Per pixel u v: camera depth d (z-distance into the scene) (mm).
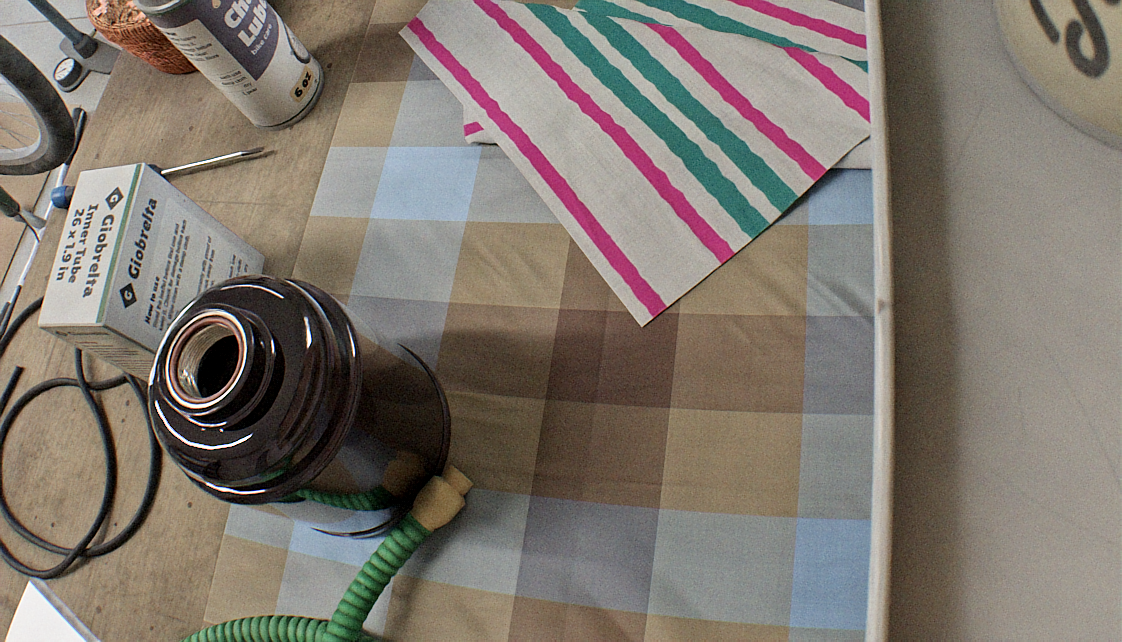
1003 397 107
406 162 515
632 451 388
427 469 391
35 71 1216
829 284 408
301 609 379
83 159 595
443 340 444
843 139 439
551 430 403
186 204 442
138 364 414
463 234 478
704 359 404
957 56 137
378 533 390
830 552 340
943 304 116
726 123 468
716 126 468
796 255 421
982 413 106
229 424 314
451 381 430
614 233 453
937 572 97
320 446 325
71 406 479
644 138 471
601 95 501
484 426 413
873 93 125
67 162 1856
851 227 421
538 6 538
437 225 485
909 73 138
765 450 372
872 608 88
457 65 544
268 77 524
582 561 364
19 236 1814
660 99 489
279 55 526
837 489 354
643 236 448
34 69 1214
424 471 388
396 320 458
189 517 421
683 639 334
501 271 459
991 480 101
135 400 470
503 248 466
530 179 476
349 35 589
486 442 408
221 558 402
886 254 111
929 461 105
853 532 342
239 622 368
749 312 411
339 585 382
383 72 560
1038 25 117
